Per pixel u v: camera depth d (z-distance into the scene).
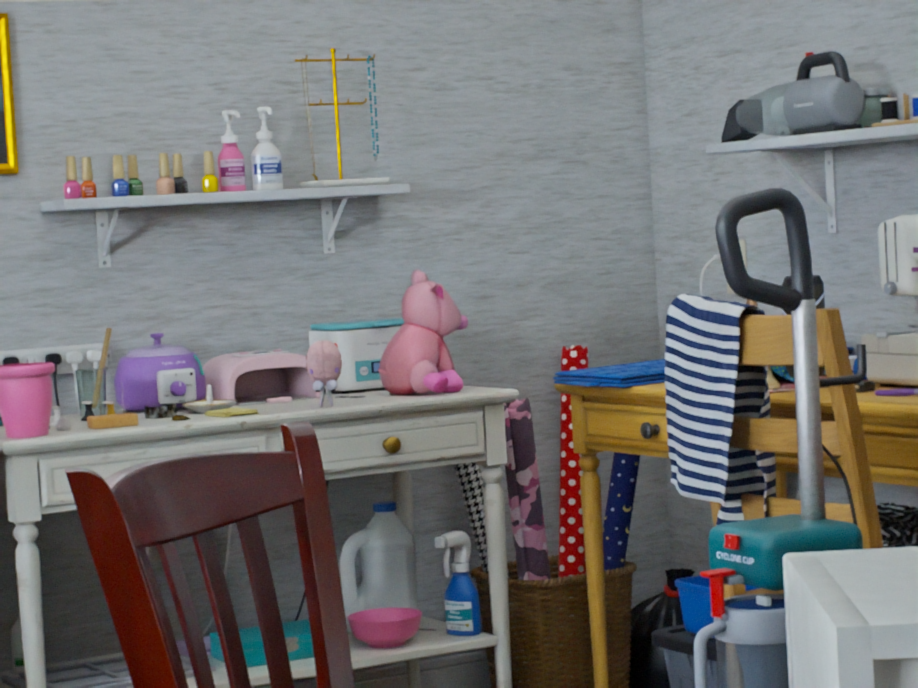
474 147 4.516
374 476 4.415
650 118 4.720
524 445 4.217
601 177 4.673
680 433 3.365
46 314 4.066
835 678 1.583
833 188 4.187
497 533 4.005
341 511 4.380
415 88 4.444
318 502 2.173
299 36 4.313
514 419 4.205
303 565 2.184
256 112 4.270
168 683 1.885
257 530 2.135
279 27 4.291
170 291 4.188
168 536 2.013
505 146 4.553
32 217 4.049
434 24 4.463
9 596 4.042
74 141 4.087
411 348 3.972
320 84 4.338
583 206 4.651
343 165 4.366
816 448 2.766
